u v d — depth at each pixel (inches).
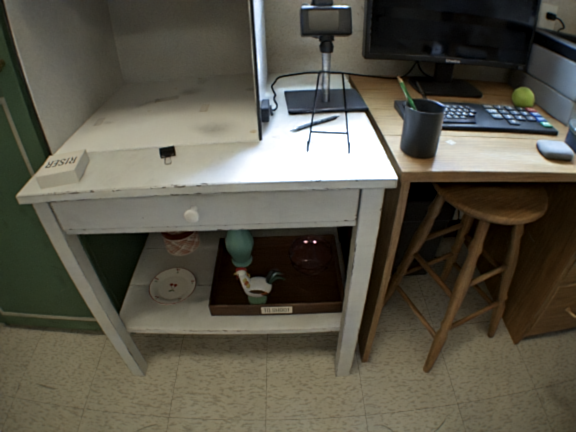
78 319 46.73
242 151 28.56
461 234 46.32
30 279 41.76
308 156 27.59
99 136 32.12
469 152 28.72
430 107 27.79
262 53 34.76
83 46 33.72
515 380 41.31
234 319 41.75
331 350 47.50
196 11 39.49
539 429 35.52
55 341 48.24
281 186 25.28
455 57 37.94
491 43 36.56
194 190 25.35
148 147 29.76
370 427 38.78
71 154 27.50
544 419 36.39
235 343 48.80
